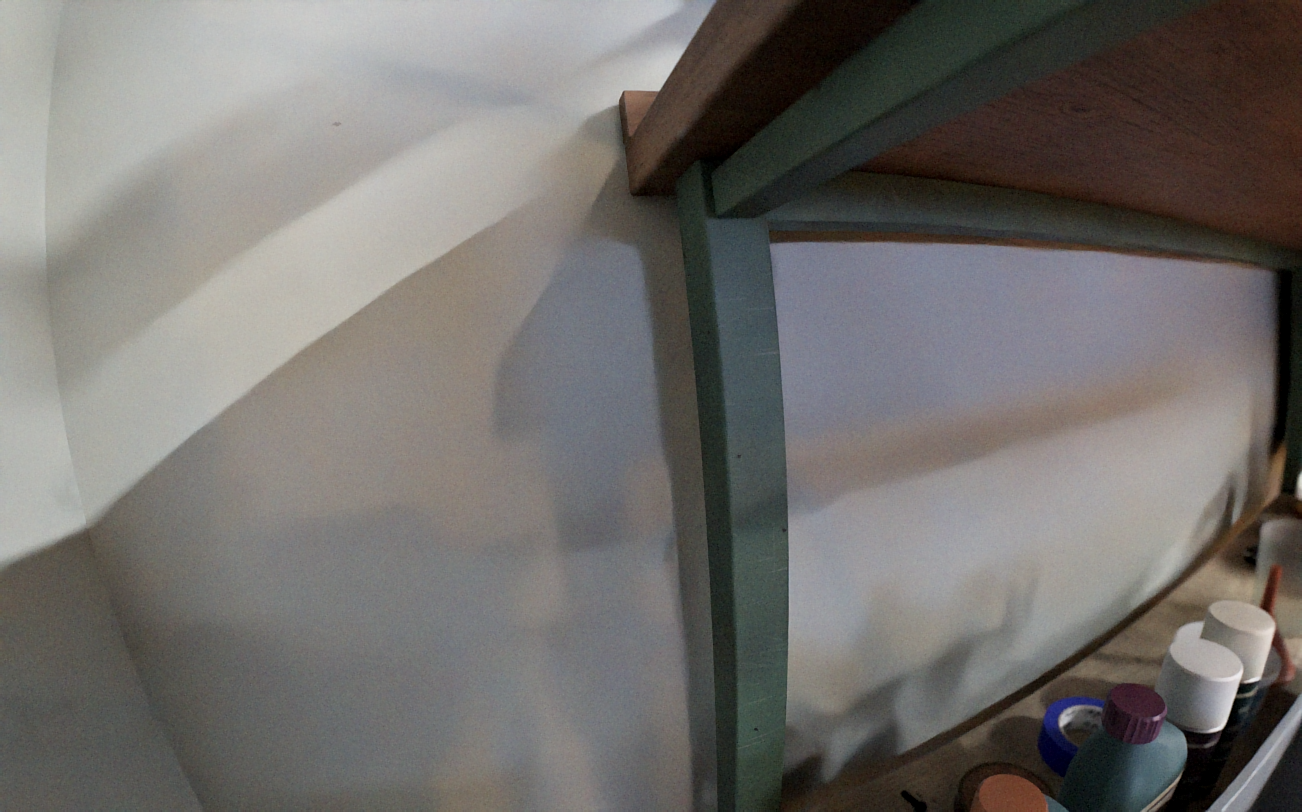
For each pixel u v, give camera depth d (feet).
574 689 1.285
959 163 0.973
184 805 1.013
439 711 1.212
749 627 1.060
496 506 1.194
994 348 1.493
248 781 1.109
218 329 1.014
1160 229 1.370
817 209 1.025
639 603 1.298
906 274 1.383
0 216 0.728
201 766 1.075
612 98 1.155
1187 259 1.826
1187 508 2.031
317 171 1.029
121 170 0.911
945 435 1.473
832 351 1.347
